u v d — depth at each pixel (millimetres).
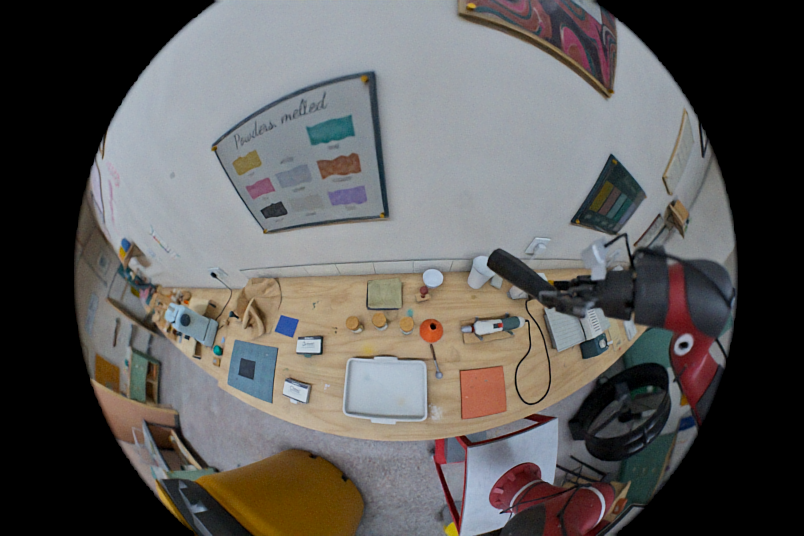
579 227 392
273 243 452
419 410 359
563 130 164
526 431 293
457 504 428
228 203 283
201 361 427
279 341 465
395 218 411
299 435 798
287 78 103
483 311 525
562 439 597
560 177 264
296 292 582
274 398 348
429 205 378
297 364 426
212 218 302
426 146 257
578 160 207
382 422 326
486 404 350
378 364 435
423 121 215
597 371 319
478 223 425
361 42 80
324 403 364
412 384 402
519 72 99
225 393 838
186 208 220
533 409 317
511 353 435
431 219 416
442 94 169
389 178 316
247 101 104
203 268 522
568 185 275
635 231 313
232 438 550
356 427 330
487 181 314
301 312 533
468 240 484
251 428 712
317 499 283
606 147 134
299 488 300
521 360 413
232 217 327
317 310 539
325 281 611
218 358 465
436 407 365
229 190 253
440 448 677
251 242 432
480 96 162
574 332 406
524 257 557
